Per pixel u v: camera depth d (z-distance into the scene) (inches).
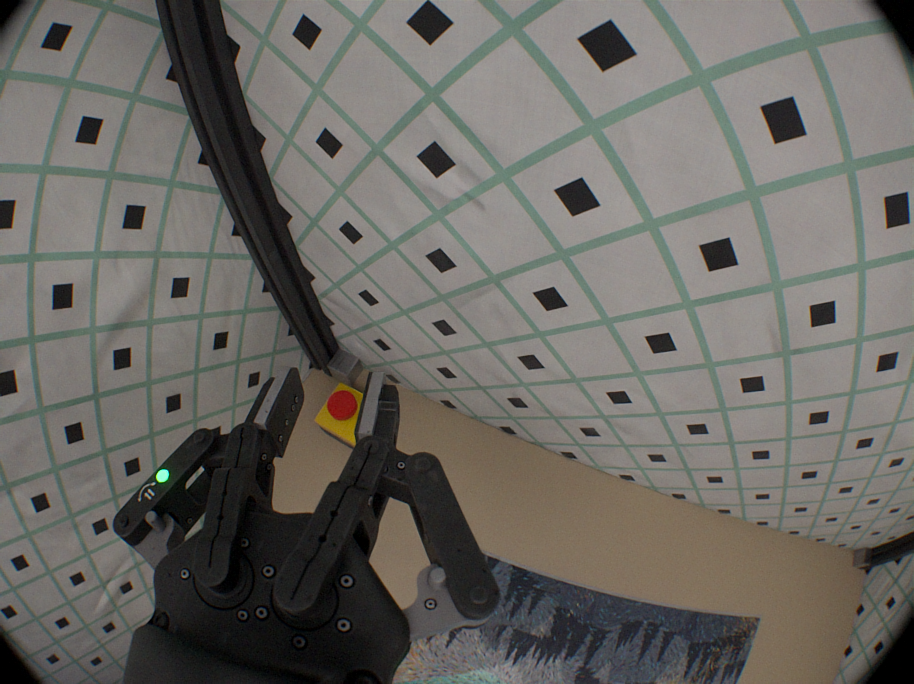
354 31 6.62
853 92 2.30
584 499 18.12
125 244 8.96
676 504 17.32
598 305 10.25
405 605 15.20
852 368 6.05
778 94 3.60
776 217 5.40
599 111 6.09
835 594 10.23
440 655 13.51
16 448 5.50
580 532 17.08
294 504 18.21
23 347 5.77
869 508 8.47
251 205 12.29
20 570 4.38
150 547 3.24
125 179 7.97
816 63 2.55
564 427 16.96
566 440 17.95
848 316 5.38
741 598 12.99
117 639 9.15
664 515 17.05
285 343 19.74
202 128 9.48
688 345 9.49
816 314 6.10
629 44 4.66
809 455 9.36
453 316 14.20
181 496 4.04
